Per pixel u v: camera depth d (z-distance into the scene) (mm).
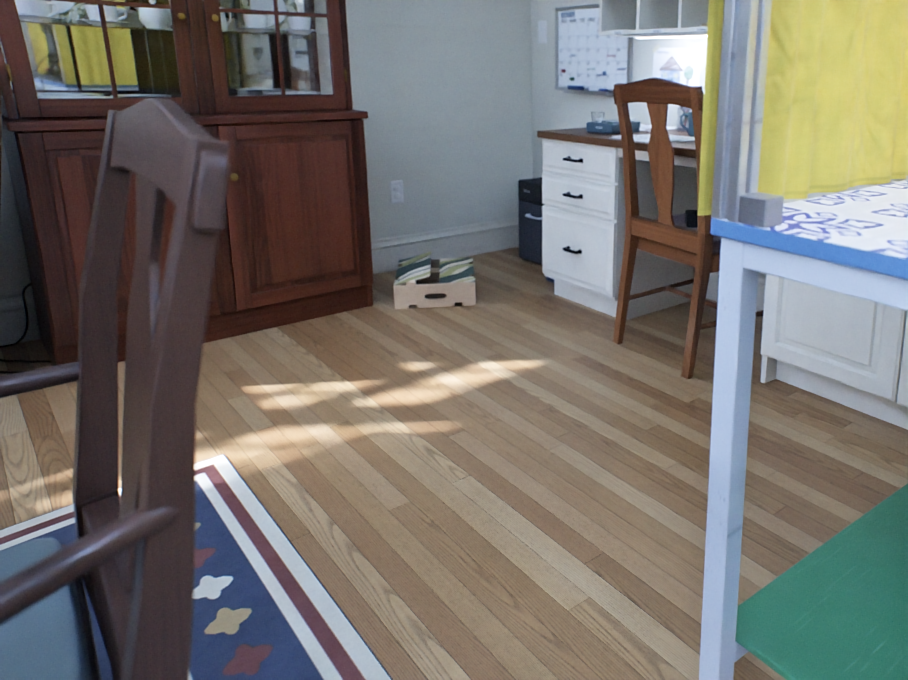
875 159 1190
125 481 800
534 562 1563
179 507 630
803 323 2264
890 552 1257
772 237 865
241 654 1325
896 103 1186
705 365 2571
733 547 1024
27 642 768
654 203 2985
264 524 1679
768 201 869
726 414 975
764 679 1282
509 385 2397
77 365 905
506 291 3372
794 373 2410
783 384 2430
